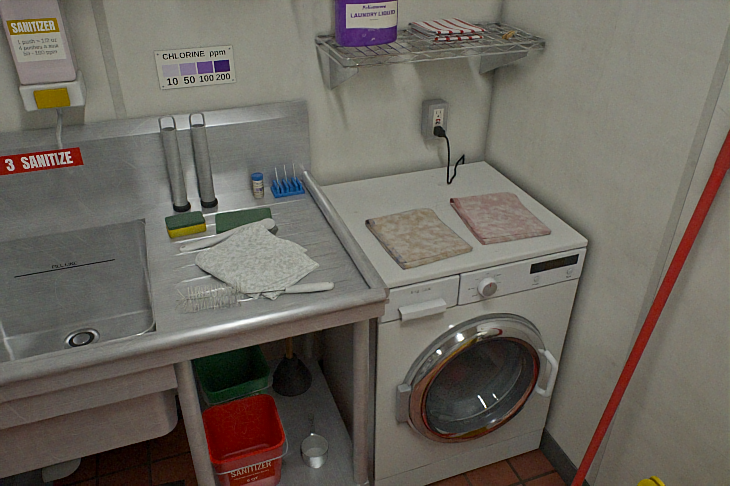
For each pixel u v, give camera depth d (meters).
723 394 1.278
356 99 1.787
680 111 1.255
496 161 1.985
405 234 1.585
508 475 1.947
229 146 1.676
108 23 1.462
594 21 1.446
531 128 1.766
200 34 1.547
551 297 1.650
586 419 1.761
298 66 1.677
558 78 1.610
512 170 1.903
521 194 1.809
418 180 1.891
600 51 1.444
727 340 1.244
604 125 1.476
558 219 1.678
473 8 1.772
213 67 1.596
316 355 2.246
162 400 1.316
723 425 1.293
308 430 1.820
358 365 1.427
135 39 1.500
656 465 1.513
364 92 1.785
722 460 1.312
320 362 2.262
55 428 1.248
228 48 1.584
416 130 1.911
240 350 1.907
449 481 1.927
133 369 1.164
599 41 1.442
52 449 1.272
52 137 1.518
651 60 1.304
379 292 1.277
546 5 1.604
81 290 1.652
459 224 1.652
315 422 1.847
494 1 1.784
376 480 1.790
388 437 1.708
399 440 1.733
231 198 1.716
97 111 1.553
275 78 1.671
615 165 1.464
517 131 1.838
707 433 1.338
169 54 1.542
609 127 1.461
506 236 1.581
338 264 1.425
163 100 1.597
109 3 1.442
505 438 1.917
